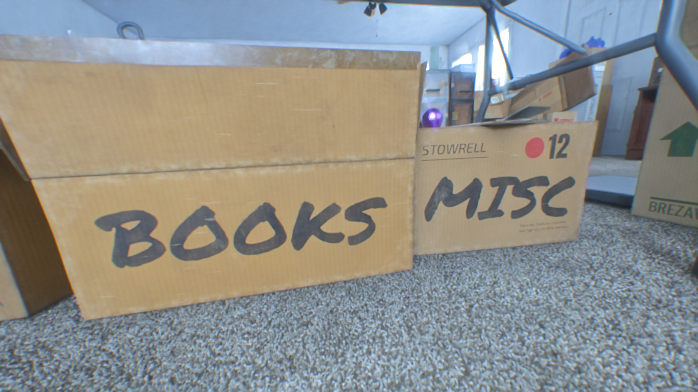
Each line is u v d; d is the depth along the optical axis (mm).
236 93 306
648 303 325
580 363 246
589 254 465
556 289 362
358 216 387
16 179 346
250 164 336
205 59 288
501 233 495
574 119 2436
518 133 452
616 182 900
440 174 451
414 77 347
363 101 342
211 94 301
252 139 326
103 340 309
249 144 327
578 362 247
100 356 278
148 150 305
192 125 307
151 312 356
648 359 246
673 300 327
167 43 276
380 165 376
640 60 2407
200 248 346
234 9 3798
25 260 350
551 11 3211
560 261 445
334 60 317
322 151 351
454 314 320
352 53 319
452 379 230
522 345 272
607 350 256
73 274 321
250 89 308
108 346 293
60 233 308
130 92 283
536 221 499
